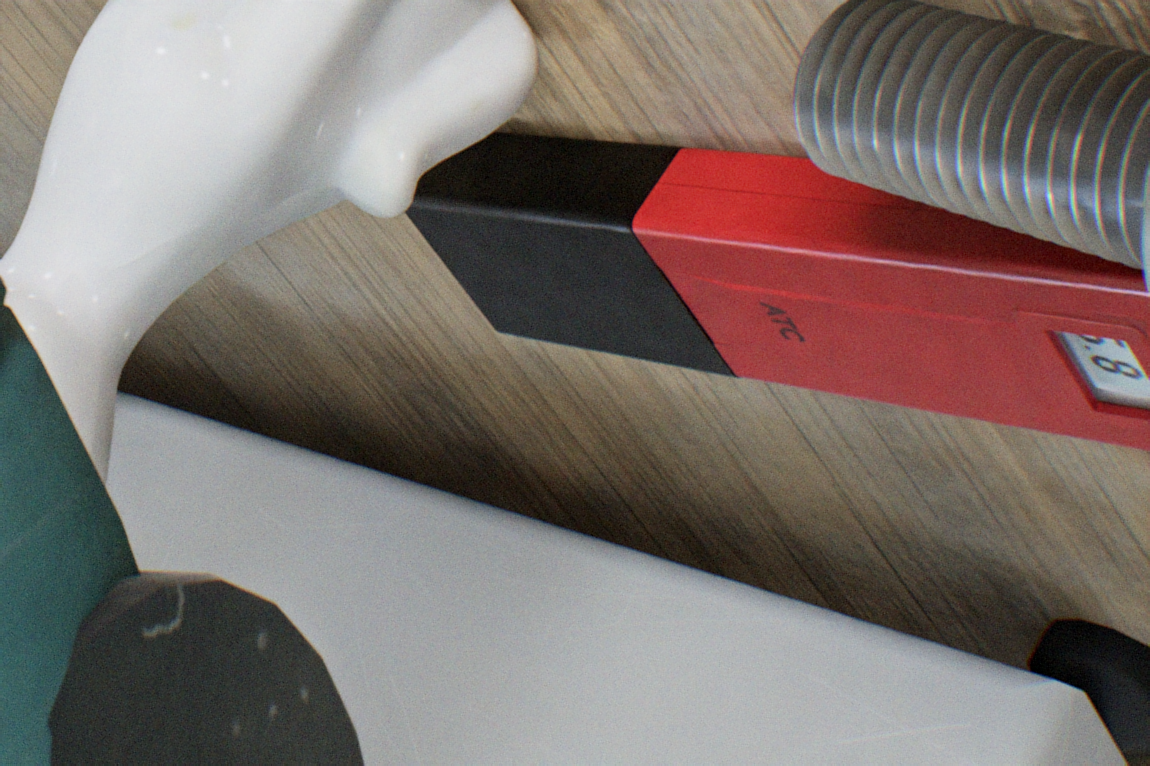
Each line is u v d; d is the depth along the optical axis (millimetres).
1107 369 264
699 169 300
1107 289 248
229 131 267
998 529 330
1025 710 320
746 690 344
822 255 277
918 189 244
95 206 268
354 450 463
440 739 368
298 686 55
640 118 308
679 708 348
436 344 401
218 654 53
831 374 296
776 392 340
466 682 373
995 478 321
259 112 268
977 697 324
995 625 352
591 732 354
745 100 290
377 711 379
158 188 267
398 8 285
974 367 274
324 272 407
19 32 411
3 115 445
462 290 379
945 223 267
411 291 391
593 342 330
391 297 398
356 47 279
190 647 52
